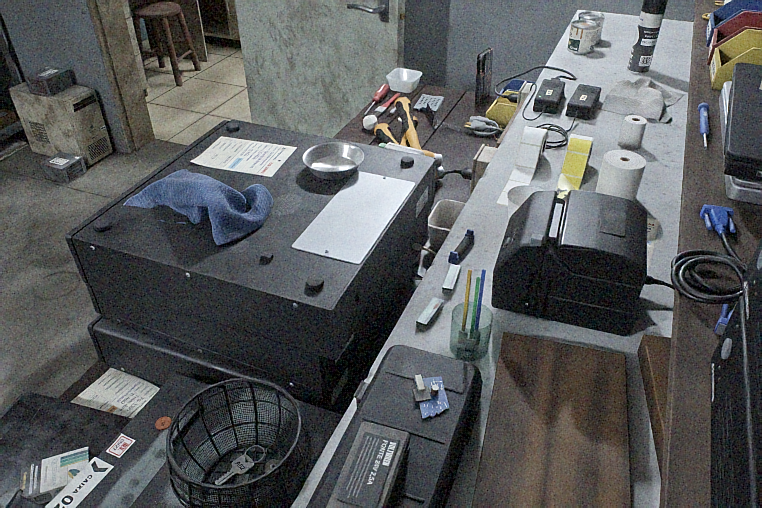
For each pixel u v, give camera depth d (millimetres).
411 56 2419
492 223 1082
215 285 807
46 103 3115
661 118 1408
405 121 1624
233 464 768
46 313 2373
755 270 466
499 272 859
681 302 627
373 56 2193
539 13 2143
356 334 936
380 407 695
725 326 581
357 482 585
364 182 983
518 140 1330
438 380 722
